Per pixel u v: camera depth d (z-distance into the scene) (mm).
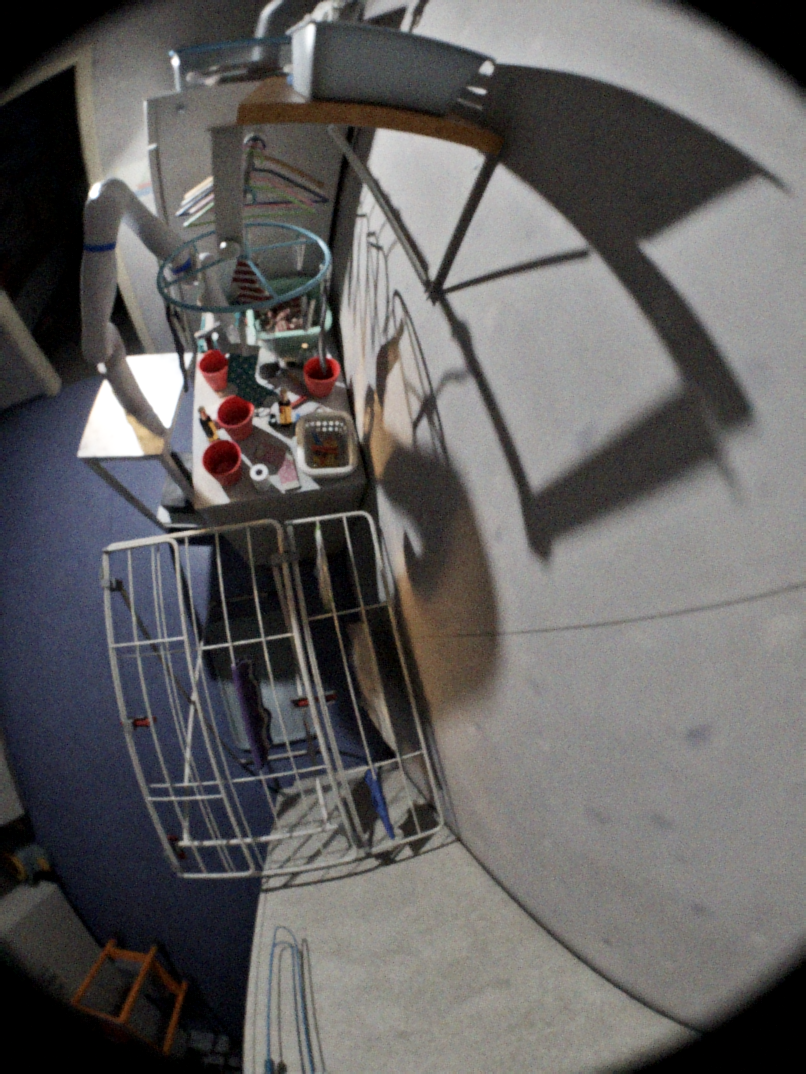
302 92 154
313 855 745
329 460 949
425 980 255
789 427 106
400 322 581
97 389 1690
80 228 1990
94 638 1311
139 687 1315
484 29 113
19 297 1277
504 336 328
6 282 1104
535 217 231
